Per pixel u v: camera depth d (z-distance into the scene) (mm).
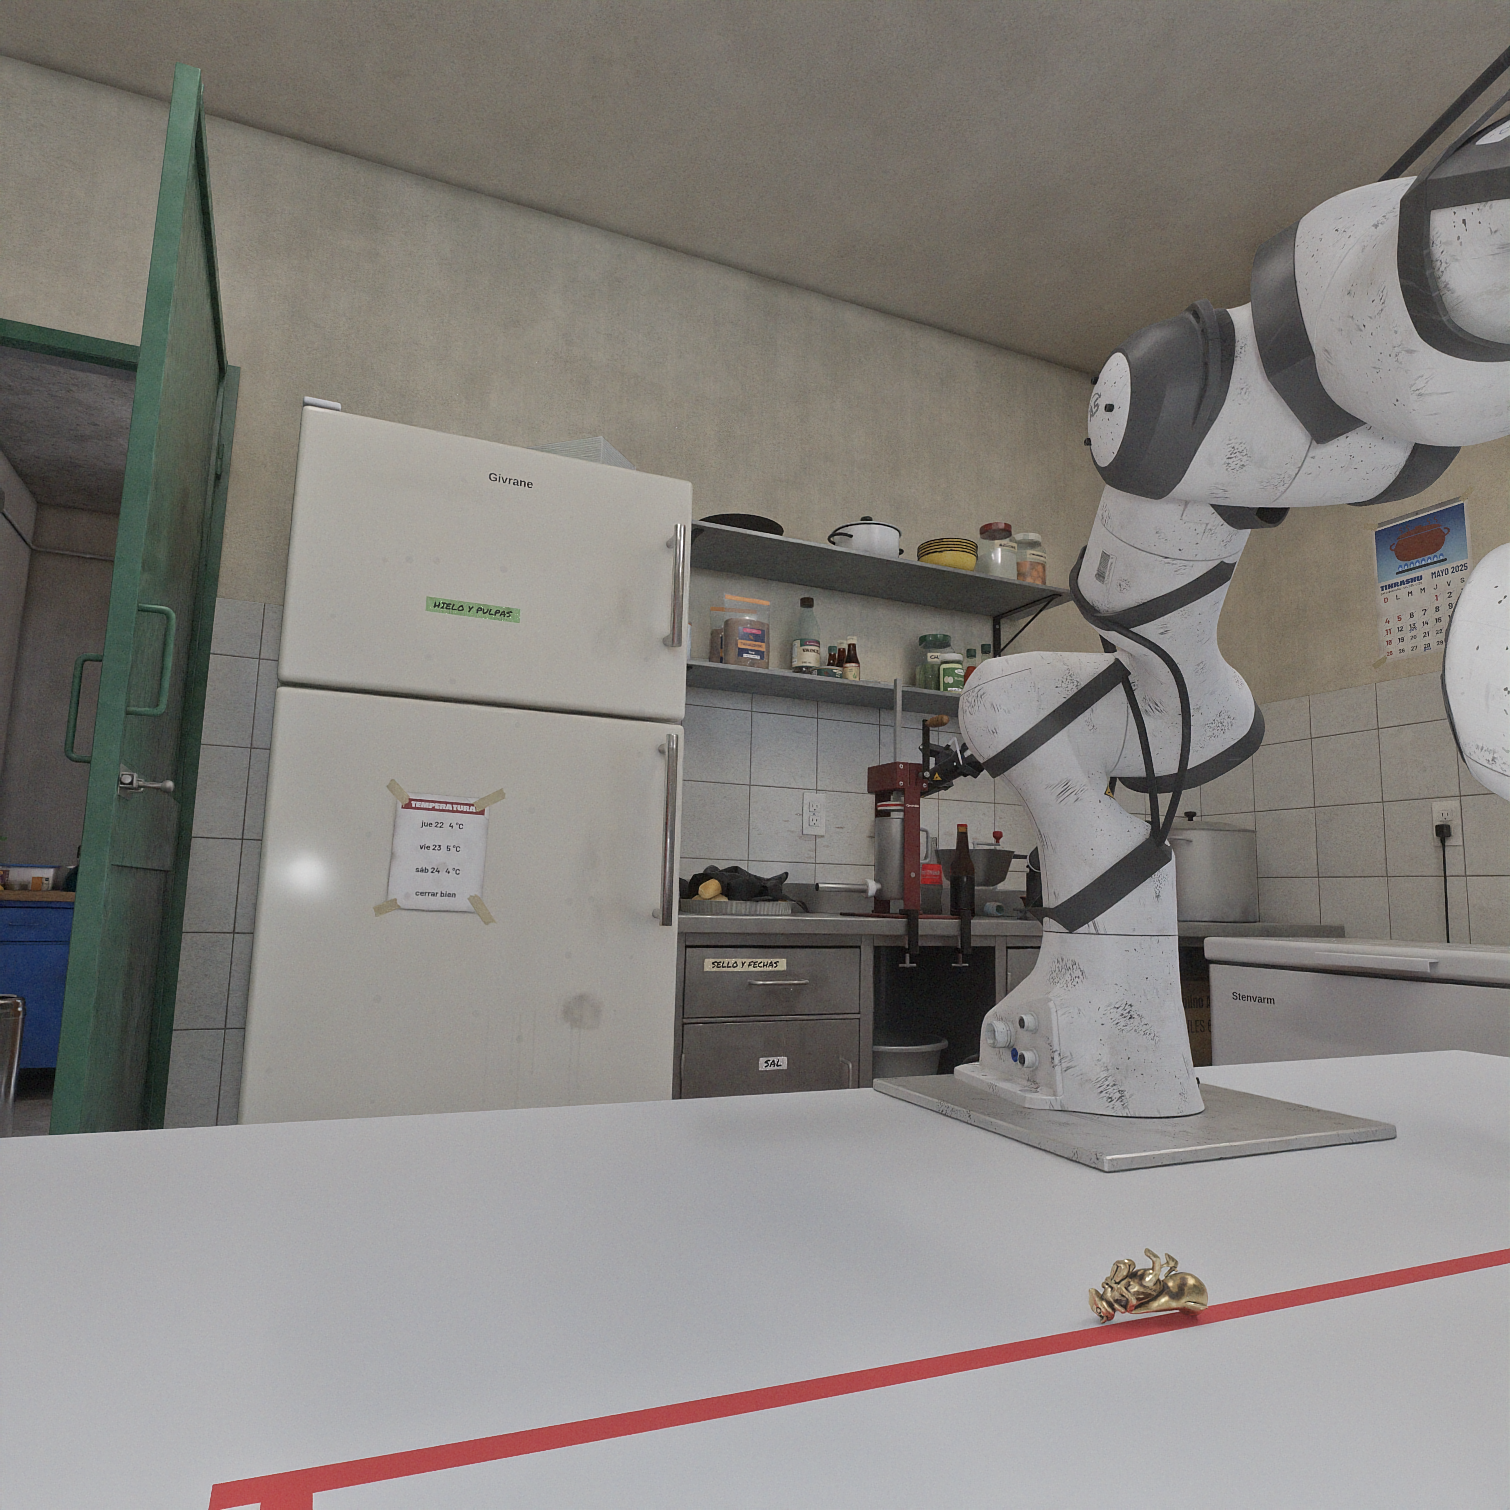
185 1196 557
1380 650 2759
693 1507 286
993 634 3097
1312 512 2989
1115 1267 422
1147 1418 342
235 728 2211
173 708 1903
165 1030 2091
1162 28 2042
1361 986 2085
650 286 2760
